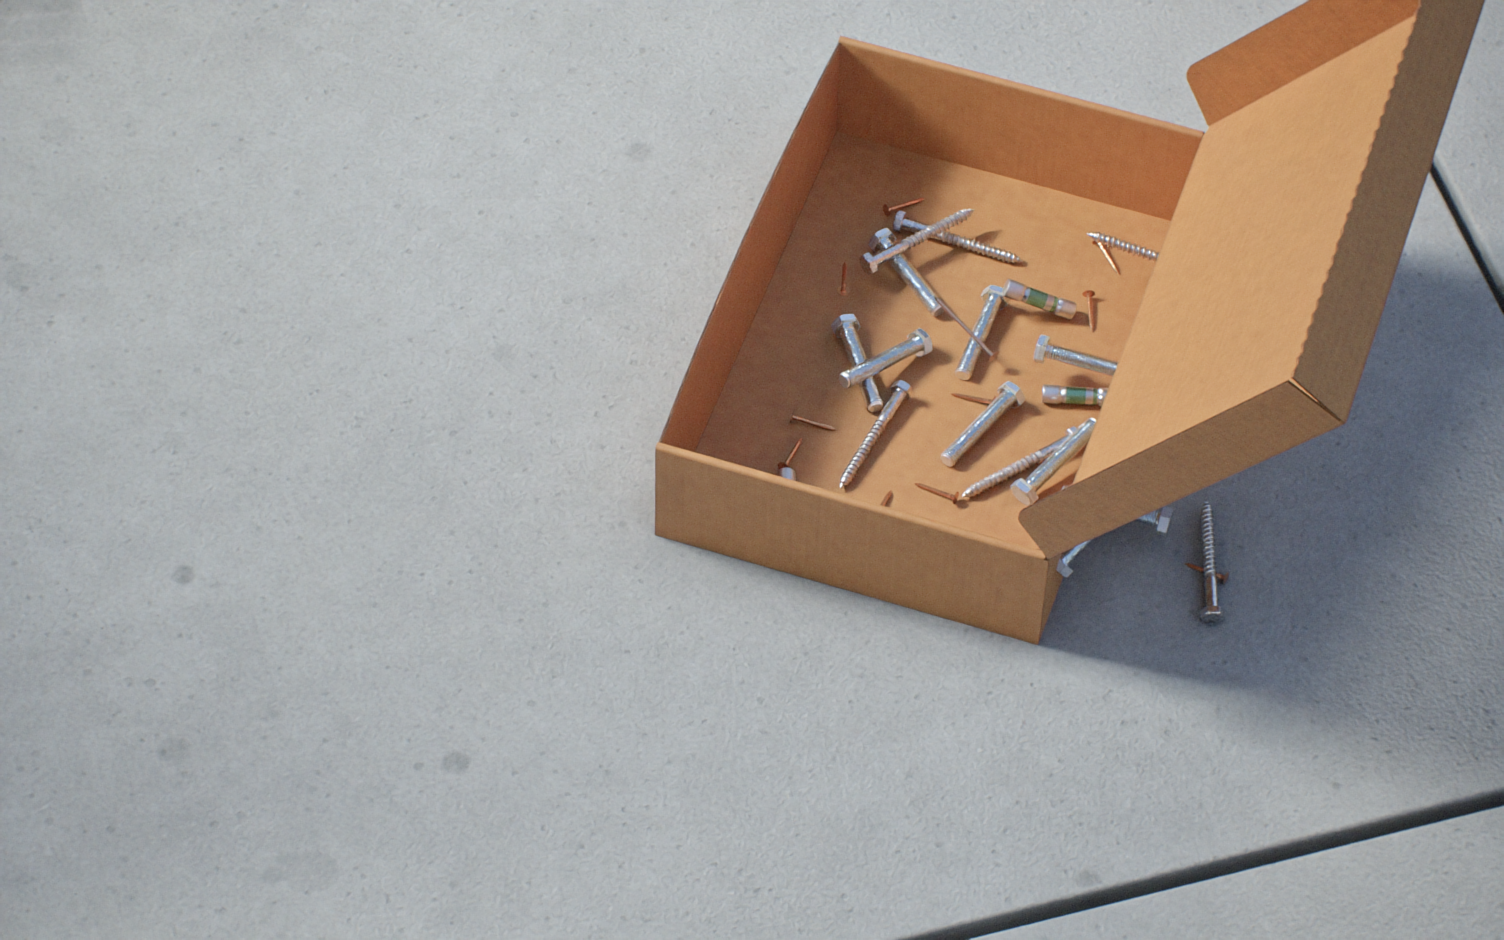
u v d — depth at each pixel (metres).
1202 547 3.073
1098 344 3.190
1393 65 3.010
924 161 3.293
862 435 3.136
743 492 3.008
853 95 3.273
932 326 3.197
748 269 3.149
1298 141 3.051
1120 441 2.973
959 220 3.234
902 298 3.213
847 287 3.217
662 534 3.076
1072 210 3.267
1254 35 3.102
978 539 2.962
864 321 3.199
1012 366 3.176
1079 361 3.139
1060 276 3.228
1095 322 3.202
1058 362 3.179
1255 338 2.913
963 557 2.982
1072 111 3.208
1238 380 2.894
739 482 3.001
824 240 3.244
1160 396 2.969
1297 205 2.989
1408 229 2.840
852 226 3.253
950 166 3.291
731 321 3.137
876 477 3.113
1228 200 3.079
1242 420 2.769
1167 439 2.807
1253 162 3.087
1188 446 2.805
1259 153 3.088
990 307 3.190
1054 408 3.154
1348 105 3.026
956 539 2.969
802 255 3.235
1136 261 3.238
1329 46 3.084
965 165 3.291
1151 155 3.216
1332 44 3.081
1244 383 2.884
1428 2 2.926
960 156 3.285
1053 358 3.145
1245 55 3.120
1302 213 2.976
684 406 3.058
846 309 3.205
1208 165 3.142
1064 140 3.235
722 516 3.037
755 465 3.118
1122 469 2.842
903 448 3.129
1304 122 3.063
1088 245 3.247
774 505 3.008
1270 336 2.898
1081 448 3.112
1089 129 3.217
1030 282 3.224
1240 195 3.069
